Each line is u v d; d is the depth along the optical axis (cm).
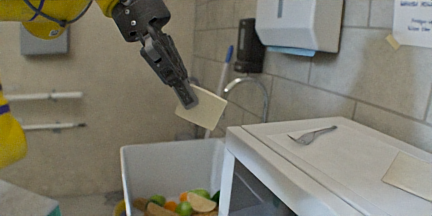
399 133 48.0
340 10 59.8
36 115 149.8
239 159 41.6
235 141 42.7
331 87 67.8
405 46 44.9
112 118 177.7
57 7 29.3
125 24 27.8
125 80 173.8
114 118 178.4
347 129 49.3
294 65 82.6
